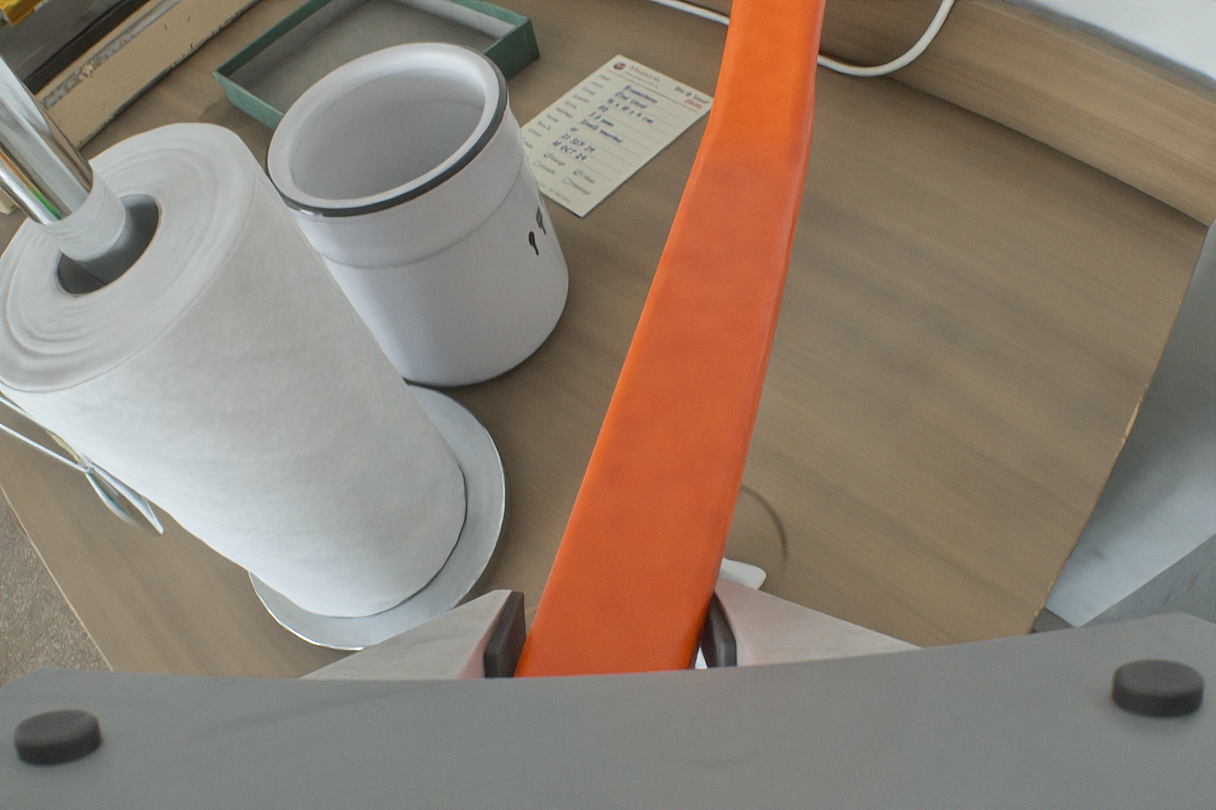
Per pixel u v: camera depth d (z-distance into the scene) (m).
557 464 0.444
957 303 0.448
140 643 0.435
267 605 0.414
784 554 0.396
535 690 0.056
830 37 0.558
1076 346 0.419
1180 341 0.562
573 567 0.116
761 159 0.163
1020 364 0.421
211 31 0.756
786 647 0.089
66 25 0.658
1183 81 0.391
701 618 0.112
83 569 0.468
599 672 0.107
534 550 0.422
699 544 0.116
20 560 1.519
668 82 0.584
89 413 0.217
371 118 0.434
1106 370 0.408
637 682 0.057
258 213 0.232
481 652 0.102
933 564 0.378
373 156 0.456
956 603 0.366
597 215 0.530
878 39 0.529
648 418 0.130
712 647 0.112
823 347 0.450
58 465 0.515
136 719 0.051
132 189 0.248
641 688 0.055
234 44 0.748
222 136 0.251
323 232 0.365
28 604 1.461
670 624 0.110
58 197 0.204
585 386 0.466
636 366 0.136
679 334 0.139
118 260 0.231
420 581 0.397
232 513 0.285
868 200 0.497
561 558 0.118
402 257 0.372
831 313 0.460
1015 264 0.453
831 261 0.478
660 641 0.109
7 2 0.554
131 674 0.060
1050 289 0.440
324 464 0.295
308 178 0.411
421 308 0.408
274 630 0.425
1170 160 0.428
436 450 0.385
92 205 0.215
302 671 0.410
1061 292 0.438
